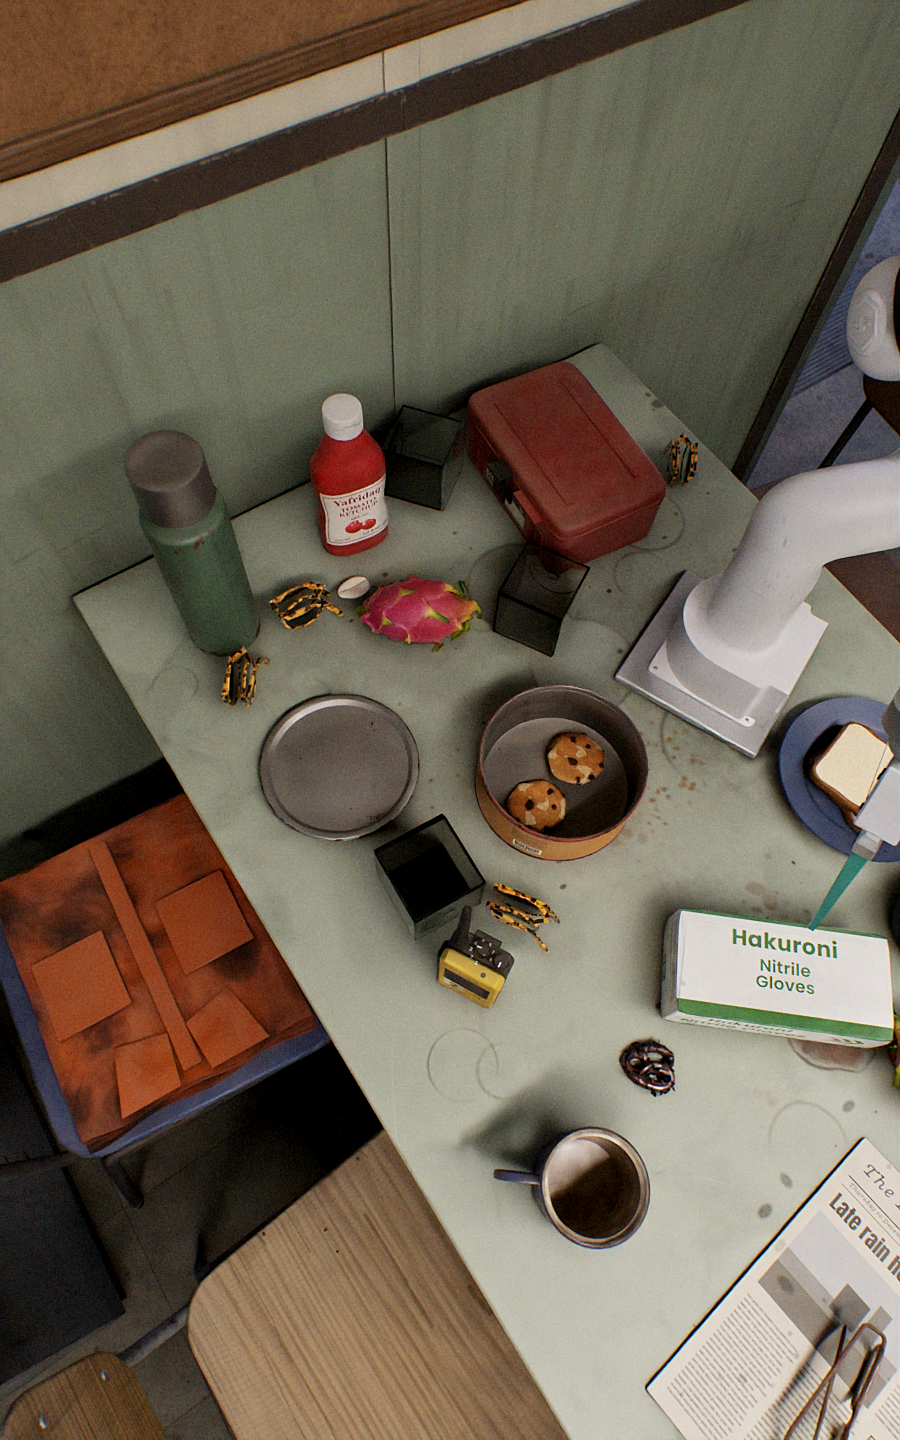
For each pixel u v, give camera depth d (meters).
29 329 0.751
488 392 1.046
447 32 0.755
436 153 0.843
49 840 1.445
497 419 1.029
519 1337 0.733
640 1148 0.795
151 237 0.748
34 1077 1.070
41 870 1.151
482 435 1.040
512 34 0.791
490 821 0.902
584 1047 0.829
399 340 1.005
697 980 0.799
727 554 1.067
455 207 0.906
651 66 0.907
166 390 0.881
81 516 0.946
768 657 0.908
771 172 1.153
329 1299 0.987
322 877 0.887
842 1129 0.808
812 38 1.006
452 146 0.847
